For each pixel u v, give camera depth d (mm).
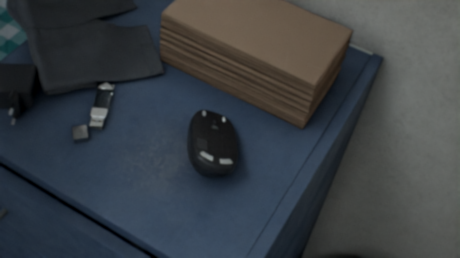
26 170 735
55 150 757
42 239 805
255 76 787
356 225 1214
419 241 1141
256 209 719
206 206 717
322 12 920
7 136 767
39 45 846
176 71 863
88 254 746
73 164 745
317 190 923
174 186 733
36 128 779
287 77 759
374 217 1167
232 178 746
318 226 1286
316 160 773
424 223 1101
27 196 736
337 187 1169
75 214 723
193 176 745
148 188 729
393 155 1033
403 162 1031
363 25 895
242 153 773
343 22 911
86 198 714
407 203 1092
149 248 685
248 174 752
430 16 827
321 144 791
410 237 1148
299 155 777
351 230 1233
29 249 864
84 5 935
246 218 710
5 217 829
